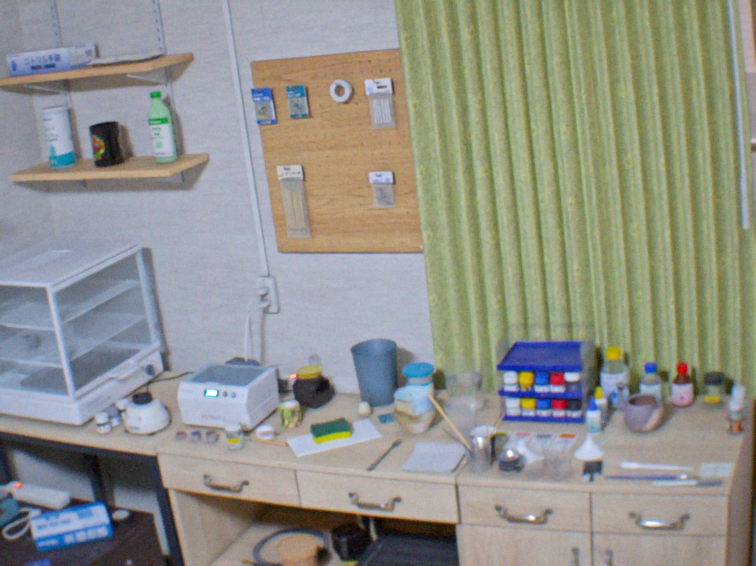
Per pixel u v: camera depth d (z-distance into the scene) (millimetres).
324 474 2353
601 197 2445
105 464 3374
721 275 2348
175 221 3045
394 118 2663
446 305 2697
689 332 2430
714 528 1967
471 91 2510
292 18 2756
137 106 3026
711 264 2335
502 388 2446
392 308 2792
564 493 2100
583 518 2092
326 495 2362
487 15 2462
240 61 2848
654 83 2317
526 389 2413
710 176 2296
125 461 3332
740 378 2338
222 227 2977
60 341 2672
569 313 2544
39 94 3181
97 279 3079
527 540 2159
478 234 2612
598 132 2429
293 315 2931
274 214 2870
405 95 2613
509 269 2553
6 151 3083
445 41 2513
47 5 3103
